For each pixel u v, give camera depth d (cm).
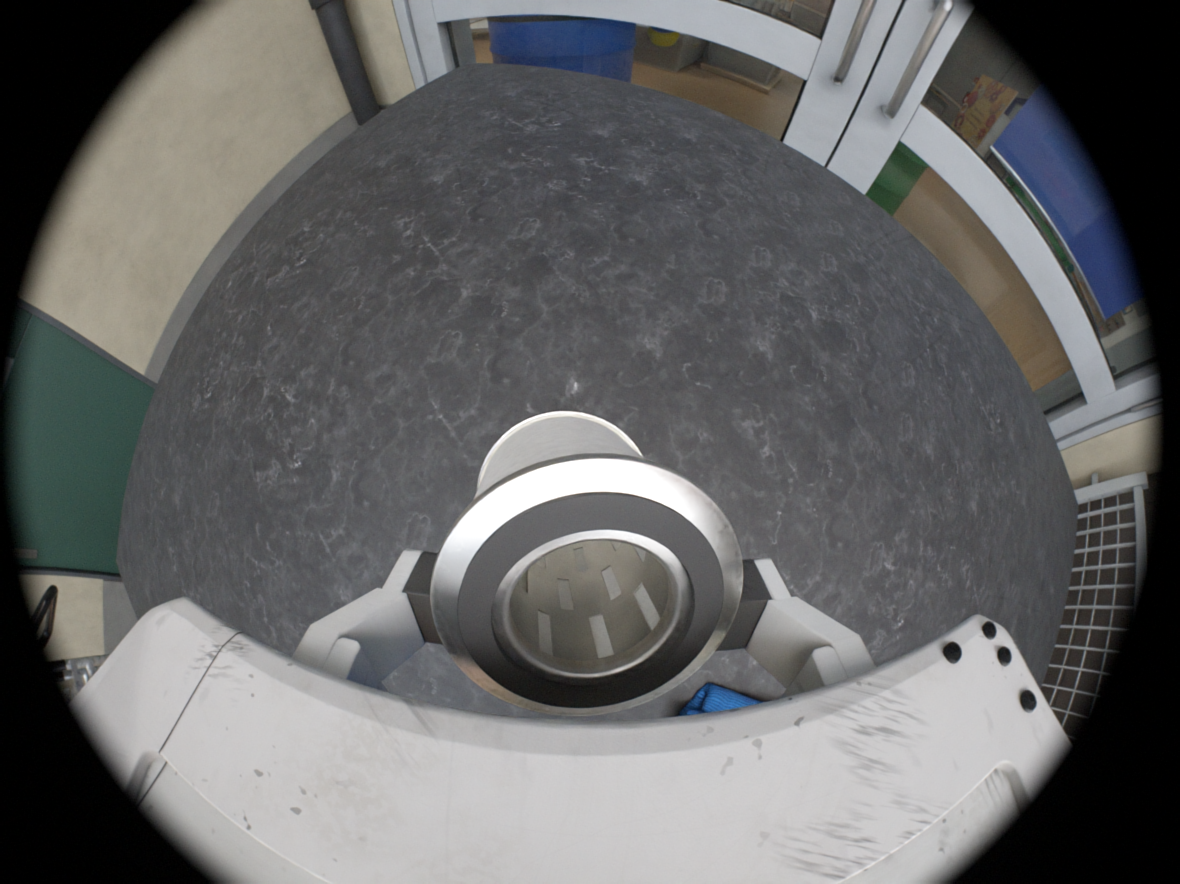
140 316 51.2
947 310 34.4
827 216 37.0
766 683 24.5
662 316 32.3
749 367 31.2
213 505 27.5
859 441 29.5
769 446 29.4
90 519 36.8
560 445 8.6
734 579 7.0
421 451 29.3
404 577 7.9
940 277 36.1
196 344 32.9
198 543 26.3
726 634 7.9
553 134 39.6
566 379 30.8
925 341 32.7
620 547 11.7
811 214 36.8
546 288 32.9
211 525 26.9
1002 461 28.8
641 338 31.7
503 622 6.6
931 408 30.5
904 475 28.7
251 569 26.1
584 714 7.2
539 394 30.4
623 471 6.3
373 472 28.8
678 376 30.9
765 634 7.5
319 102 72.5
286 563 26.6
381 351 31.5
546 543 6.4
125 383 53.0
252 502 27.8
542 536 6.2
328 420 29.9
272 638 24.5
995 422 30.2
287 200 39.1
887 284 34.5
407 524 27.8
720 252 34.3
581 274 33.3
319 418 30.0
